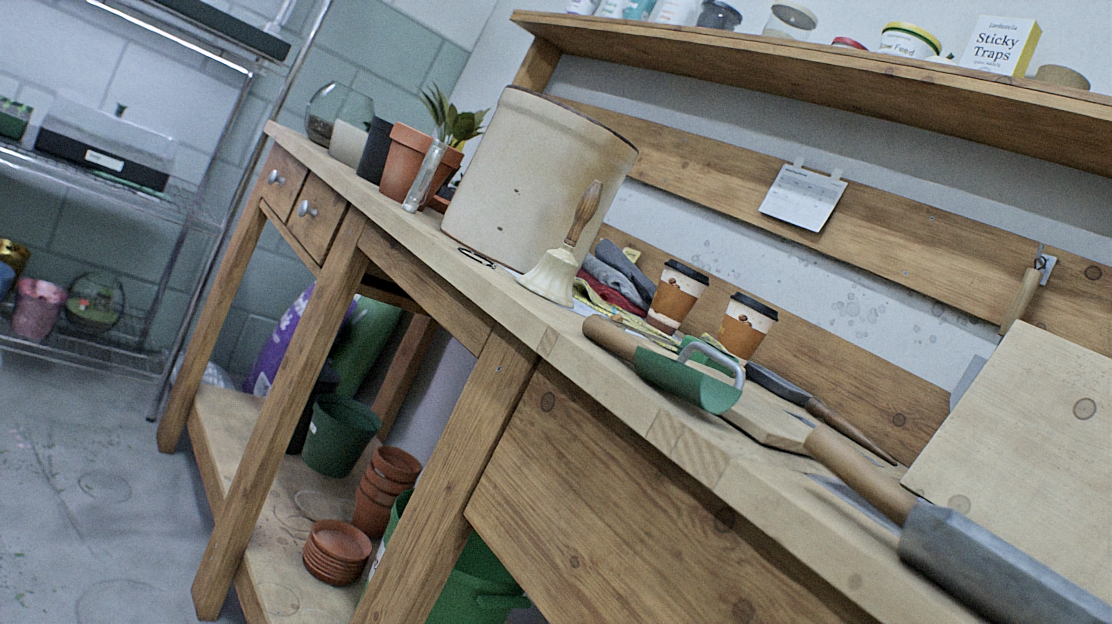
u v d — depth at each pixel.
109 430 1.682
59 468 1.437
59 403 1.666
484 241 1.011
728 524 0.542
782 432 0.647
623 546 0.609
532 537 0.691
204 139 2.091
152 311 2.147
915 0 1.248
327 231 1.257
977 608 0.396
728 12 1.458
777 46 1.207
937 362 1.053
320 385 1.648
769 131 1.426
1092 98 0.794
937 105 1.038
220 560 1.231
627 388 0.612
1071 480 0.647
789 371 1.217
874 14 1.309
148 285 2.148
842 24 1.360
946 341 1.051
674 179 1.551
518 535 0.706
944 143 1.139
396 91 2.371
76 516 1.328
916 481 0.738
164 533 1.434
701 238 1.480
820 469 0.644
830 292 1.228
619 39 1.604
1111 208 0.914
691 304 1.193
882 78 1.056
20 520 1.226
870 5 1.321
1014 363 0.754
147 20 1.650
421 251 0.935
